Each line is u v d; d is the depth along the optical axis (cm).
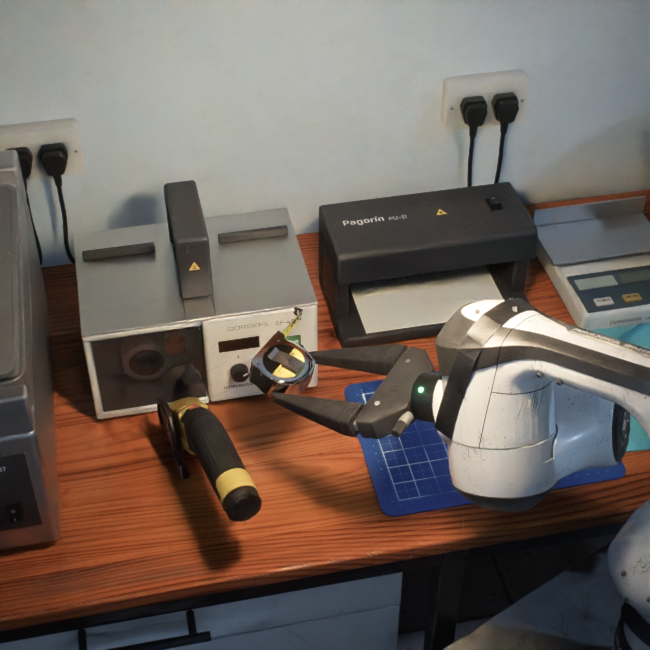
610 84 167.0
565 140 172.0
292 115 159.2
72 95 150.2
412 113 163.1
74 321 157.3
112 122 154.0
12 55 144.9
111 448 139.7
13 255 128.1
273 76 154.6
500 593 219.4
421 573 222.9
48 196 159.4
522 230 149.8
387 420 114.0
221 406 145.1
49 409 135.4
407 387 115.9
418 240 147.9
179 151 159.1
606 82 166.7
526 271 156.2
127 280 140.3
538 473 97.7
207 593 126.0
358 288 159.0
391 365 121.0
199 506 132.9
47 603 123.0
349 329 152.8
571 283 156.8
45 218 161.7
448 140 167.5
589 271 159.1
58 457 138.6
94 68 148.4
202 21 147.3
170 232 144.5
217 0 145.8
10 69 146.0
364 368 123.8
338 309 153.4
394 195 171.9
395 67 157.7
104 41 146.3
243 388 143.8
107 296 138.0
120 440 140.7
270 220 149.5
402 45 155.7
